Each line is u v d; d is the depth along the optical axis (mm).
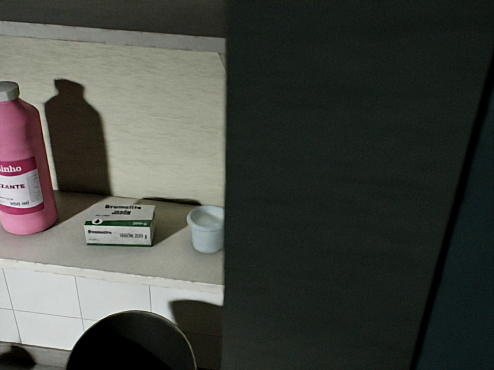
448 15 205
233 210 262
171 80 881
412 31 210
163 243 897
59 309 1172
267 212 260
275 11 213
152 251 879
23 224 887
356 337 293
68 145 969
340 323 290
